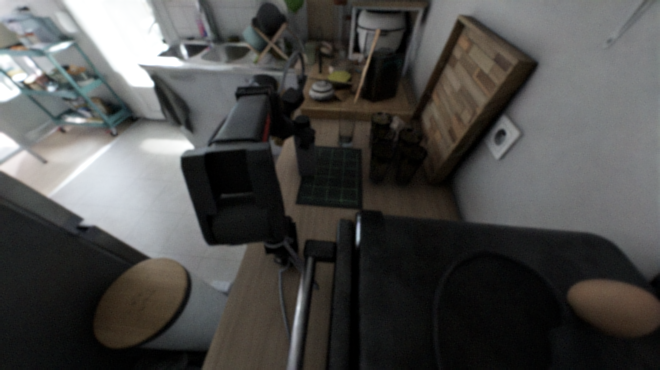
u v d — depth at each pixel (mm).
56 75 2164
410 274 226
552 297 212
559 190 367
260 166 207
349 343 200
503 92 476
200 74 1568
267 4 1280
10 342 599
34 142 2326
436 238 253
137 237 1599
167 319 738
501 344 187
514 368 177
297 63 1451
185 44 1832
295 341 218
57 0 1805
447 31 844
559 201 366
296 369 204
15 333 607
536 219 405
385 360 178
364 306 205
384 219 272
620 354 183
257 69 1474
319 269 550
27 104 2270
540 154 408
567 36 375
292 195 708
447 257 238
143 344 729
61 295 705
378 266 229
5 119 2130
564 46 378
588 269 229
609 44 312
